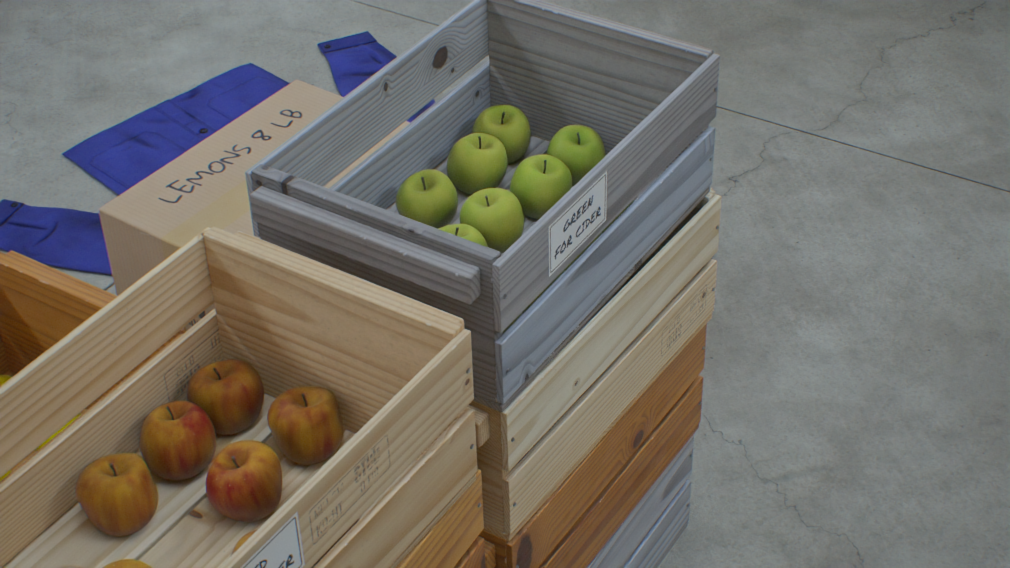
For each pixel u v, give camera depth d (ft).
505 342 5.229
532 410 5.559
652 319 6.168
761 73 10.500
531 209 6.094
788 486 7.651
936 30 10.868
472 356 5.320
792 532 7.426
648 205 5.852
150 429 5.054
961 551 7.314
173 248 6.420
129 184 9.642
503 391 5.332
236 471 4.893
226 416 5.204
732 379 8.238
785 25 10.966
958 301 8.673
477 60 6.454
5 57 10.883
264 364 5.362
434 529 5.021
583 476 6.129
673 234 6.509
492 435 5.509
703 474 7.725
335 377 5.185
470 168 6.183
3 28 11.186
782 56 10.657
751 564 7.284
